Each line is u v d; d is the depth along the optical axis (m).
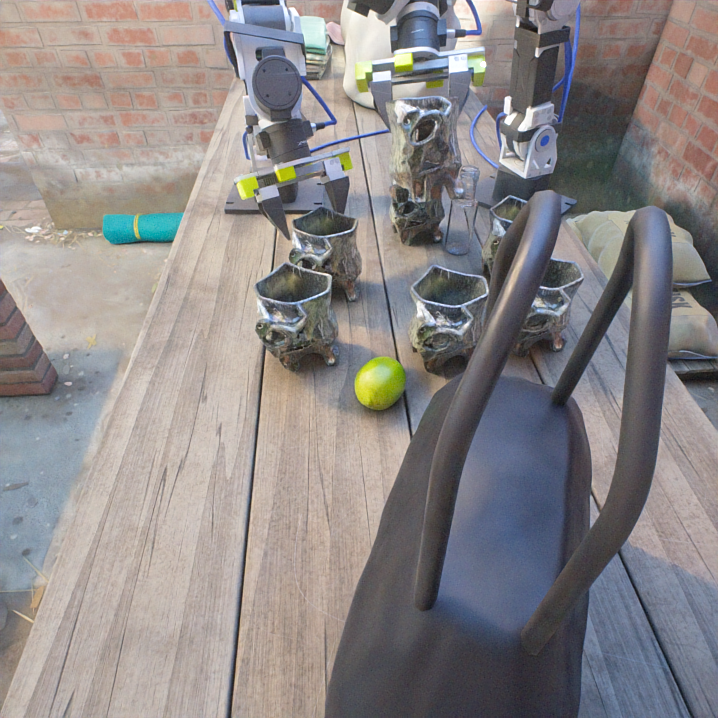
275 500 0.508
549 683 0.208
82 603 0.436
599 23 2.282
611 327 0.699
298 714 0.380
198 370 0.638
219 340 0.678
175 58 2.273
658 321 0.135
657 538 0.479
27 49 2.216
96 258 2.608
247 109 0.822
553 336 0.644
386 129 1.205
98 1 2.112
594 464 0.539
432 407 0.347
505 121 0.862
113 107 2.401
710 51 2.040
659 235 0.144
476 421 0.151
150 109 2.417
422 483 0.272
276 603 0.437
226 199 0.965
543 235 0.147
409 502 0.275
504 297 0.146
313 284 0.607
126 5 2.127
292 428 0.573
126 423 0.577
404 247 0.844
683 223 2.235
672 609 0.433
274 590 0.444
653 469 0.139
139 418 0.582
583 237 2.207
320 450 0.551
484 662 0.205
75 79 2.307
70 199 2.704
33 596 1.401
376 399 0.558
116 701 0.385
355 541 0.477
